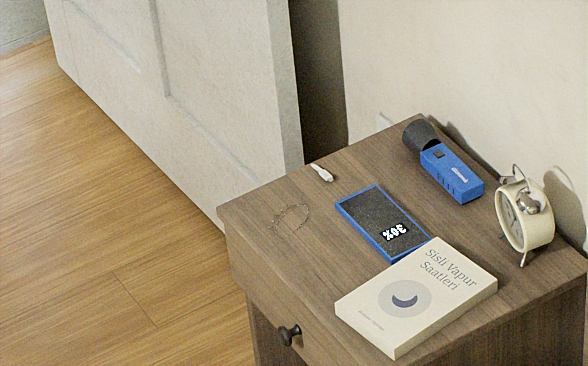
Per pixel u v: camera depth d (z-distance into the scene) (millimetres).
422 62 2696
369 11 2782
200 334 3190
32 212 3472
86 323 3234
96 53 3542
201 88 3162
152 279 3305
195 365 3135
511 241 2474
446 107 2690
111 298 3277
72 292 3297
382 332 2359
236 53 2947
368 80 2899
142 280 3305
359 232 2536
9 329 3239
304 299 2449
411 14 2659
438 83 2679
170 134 3378
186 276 3304
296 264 2502
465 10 2505
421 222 2545
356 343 2380
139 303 3261
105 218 3441
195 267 3320
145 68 3331
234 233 2580
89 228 3424
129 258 3352
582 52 2277
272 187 2627
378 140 2687
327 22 2943
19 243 3408
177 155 3398
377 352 2365
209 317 3220
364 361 2355
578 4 2236
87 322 3236
